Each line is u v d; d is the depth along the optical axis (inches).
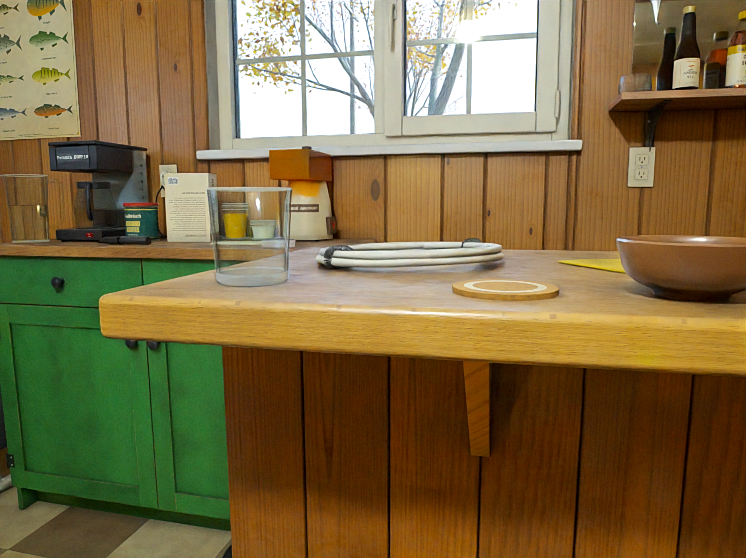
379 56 71.81
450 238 69.74
